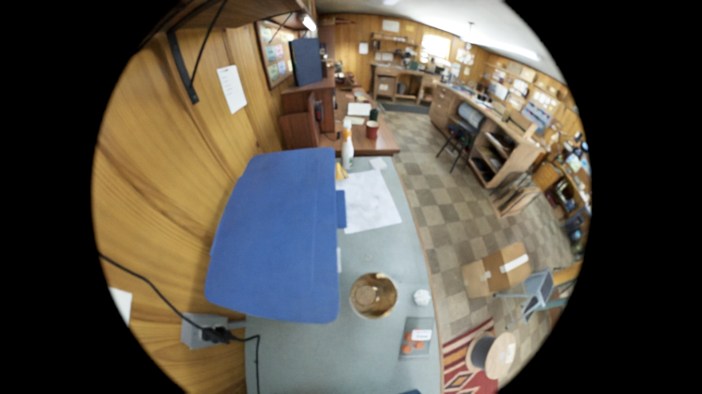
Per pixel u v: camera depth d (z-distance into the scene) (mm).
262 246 238
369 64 3089
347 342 295
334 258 229
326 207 289
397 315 334
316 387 201
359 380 216
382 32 2352
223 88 290
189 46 127
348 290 392
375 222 528
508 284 493
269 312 172
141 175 109
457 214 1348
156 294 98
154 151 131
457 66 2723
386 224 521
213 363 134
